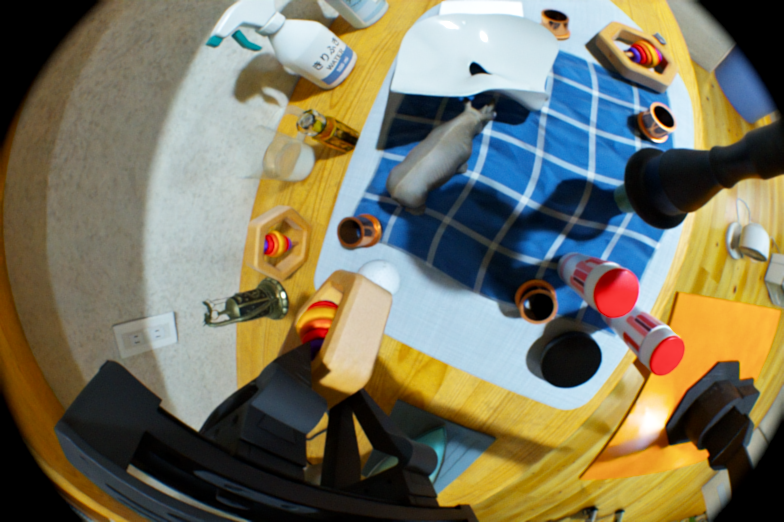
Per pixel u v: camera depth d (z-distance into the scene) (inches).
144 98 5.75
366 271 9.27
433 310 10.11
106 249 7.32
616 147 6.37
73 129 2.97
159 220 9.95
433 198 9.50
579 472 36.54
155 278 10.80
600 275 4.20
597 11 4.34
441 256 9.67
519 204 8.29
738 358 5.29
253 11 5.05
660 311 7.22
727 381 5.41
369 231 9.71
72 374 5.09
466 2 6.32
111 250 7.63
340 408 4.66
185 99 7.82
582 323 7.81
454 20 6.16
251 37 8.24
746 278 17.09
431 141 7.00
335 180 12.65
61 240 4.47
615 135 6.27
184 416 14.73
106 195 6.42
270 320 16.18
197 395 15.99
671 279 6.88
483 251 9.04
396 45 10.17
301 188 13.62
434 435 11.10
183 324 13.59
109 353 8.14
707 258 23.52
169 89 6.65
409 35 6.64
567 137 7.13
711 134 17.20
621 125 6.05
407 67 7.21
